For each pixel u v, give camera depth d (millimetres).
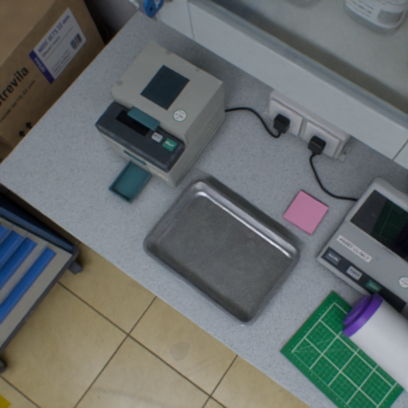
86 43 1283
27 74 1140
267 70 482
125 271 977
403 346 828
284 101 972
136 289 1863
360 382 911
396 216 785
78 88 1100
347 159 1048
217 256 985
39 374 1772
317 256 968
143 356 1790
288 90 491
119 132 922
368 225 857
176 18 505
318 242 994
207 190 1008
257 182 1033
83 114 1080
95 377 1769
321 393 909
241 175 1038
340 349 929
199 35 506
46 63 1180
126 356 1790
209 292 962
